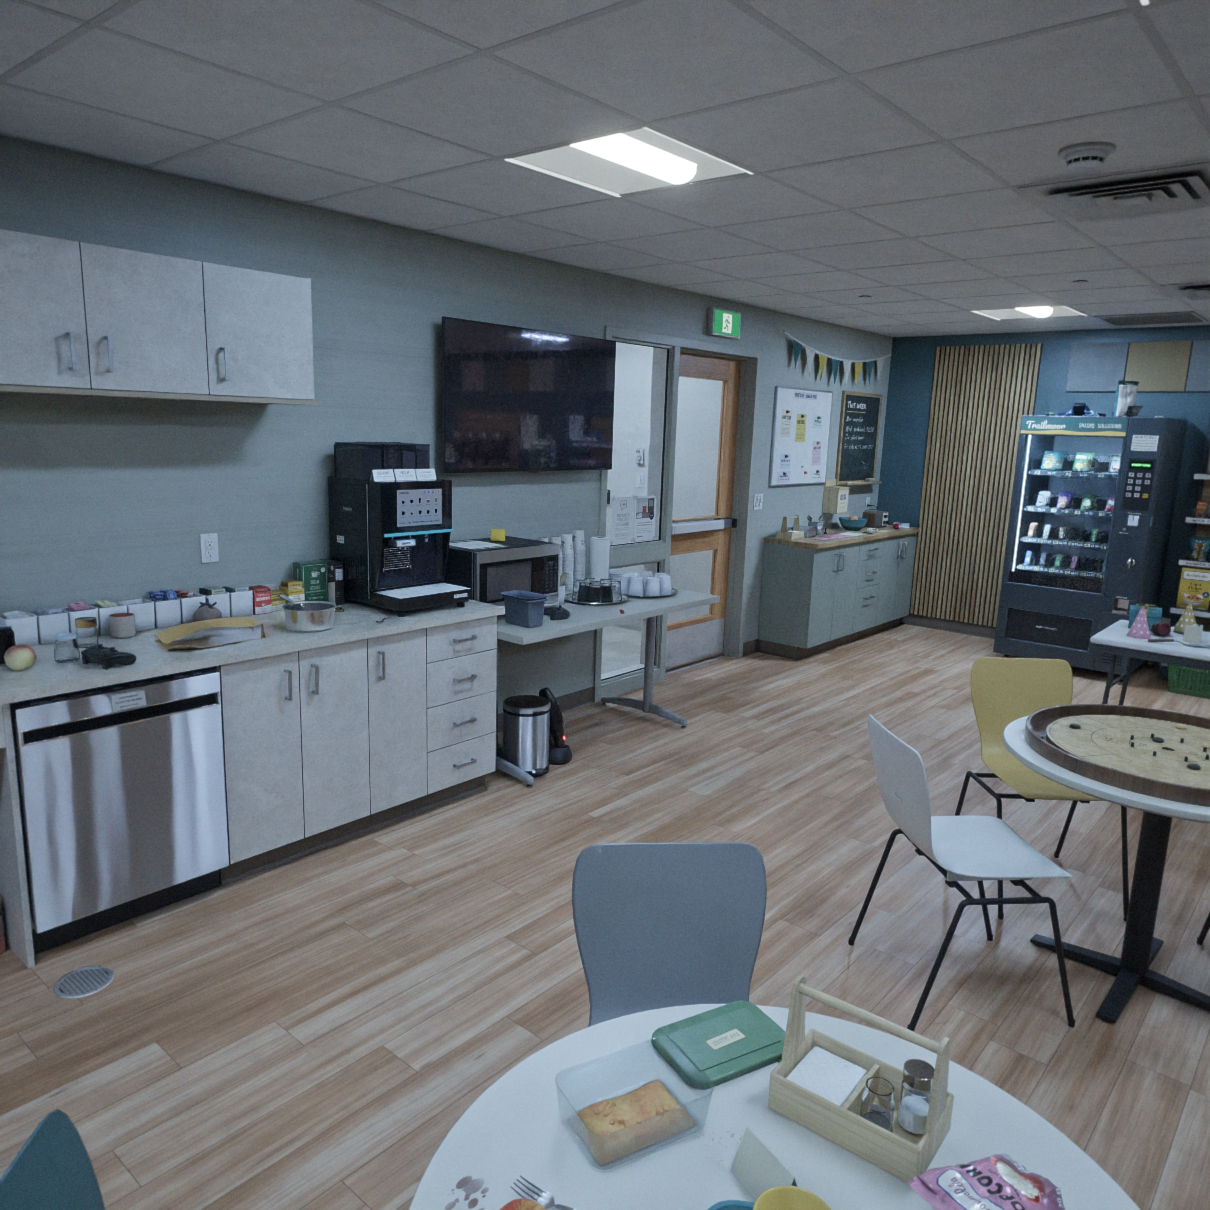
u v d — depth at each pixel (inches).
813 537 274.22
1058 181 118.72
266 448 147.29
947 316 255.61
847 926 124.22
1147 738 112.03
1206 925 122.54
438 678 150.58
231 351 126.62
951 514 308.63
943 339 303.35
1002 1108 50.88
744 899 75.00
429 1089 91.50
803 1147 47.60
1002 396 292.91
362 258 155.21
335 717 136.45
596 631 216.94
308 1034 99.02
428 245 164.88
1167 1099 93.83
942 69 83.83
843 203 133.57
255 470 146.45
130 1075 92.19
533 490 194.38
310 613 134.16
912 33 76.56
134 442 131.91
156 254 117.39
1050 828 157.82
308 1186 79.64
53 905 109.43
